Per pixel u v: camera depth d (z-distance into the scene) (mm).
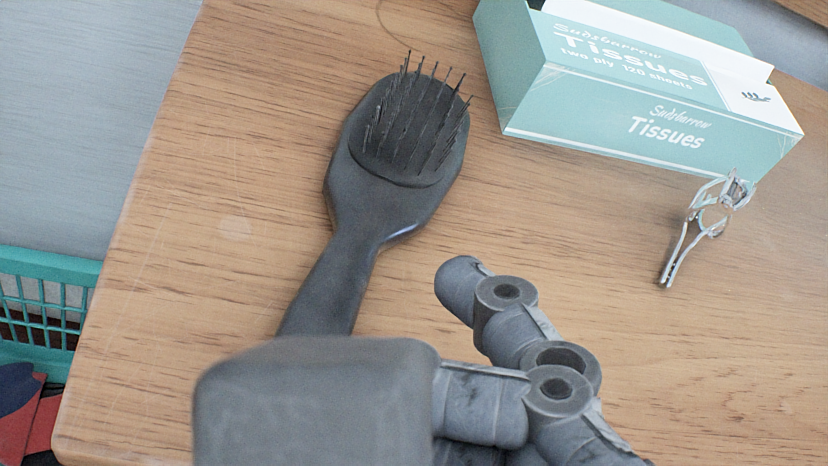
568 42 366
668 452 289
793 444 317
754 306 374
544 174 381
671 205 406
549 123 386
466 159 366
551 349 156
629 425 291
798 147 528
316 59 377
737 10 593
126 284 253
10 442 859
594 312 327
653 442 290
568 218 364
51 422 903
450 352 285
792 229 443
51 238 896
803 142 539
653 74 379
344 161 311
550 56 349
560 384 133
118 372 230
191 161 301
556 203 369
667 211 401
